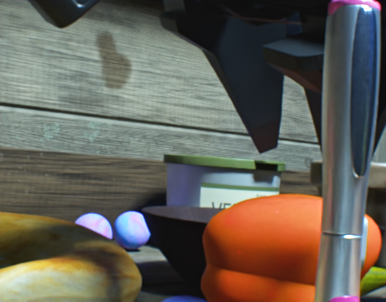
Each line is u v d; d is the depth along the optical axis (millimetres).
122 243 618
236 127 872
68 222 402
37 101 682
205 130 840
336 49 174
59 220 404
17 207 629
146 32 776
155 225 445
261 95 328
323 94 178
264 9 277
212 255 312
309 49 215
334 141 172
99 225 565
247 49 323
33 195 640
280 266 290
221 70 322
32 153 640
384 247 600
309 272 285
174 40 804
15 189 628
